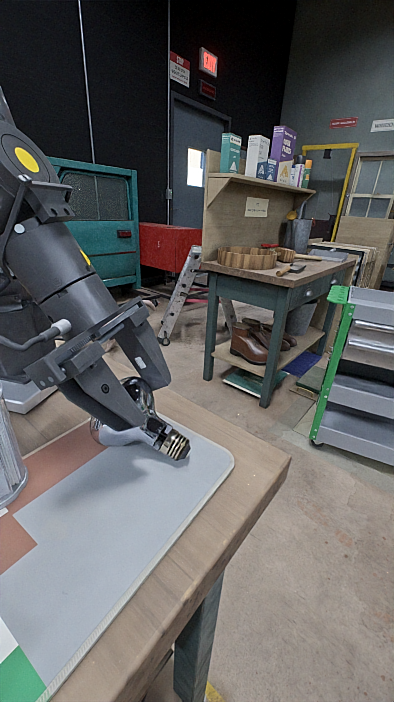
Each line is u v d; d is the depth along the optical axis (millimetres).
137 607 197
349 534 1136
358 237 3065
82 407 245
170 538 236
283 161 1822
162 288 4233
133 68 3122
